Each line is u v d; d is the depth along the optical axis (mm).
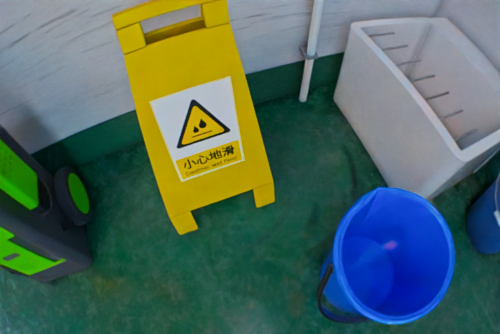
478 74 694
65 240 624
